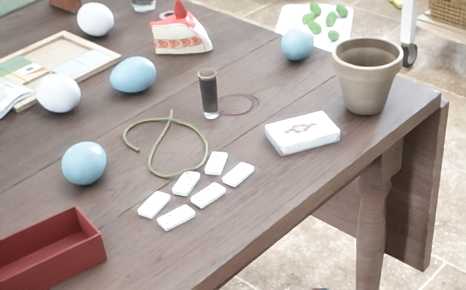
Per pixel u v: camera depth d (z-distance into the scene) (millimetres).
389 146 1146
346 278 1945
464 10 2619
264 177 1042
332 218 1629
